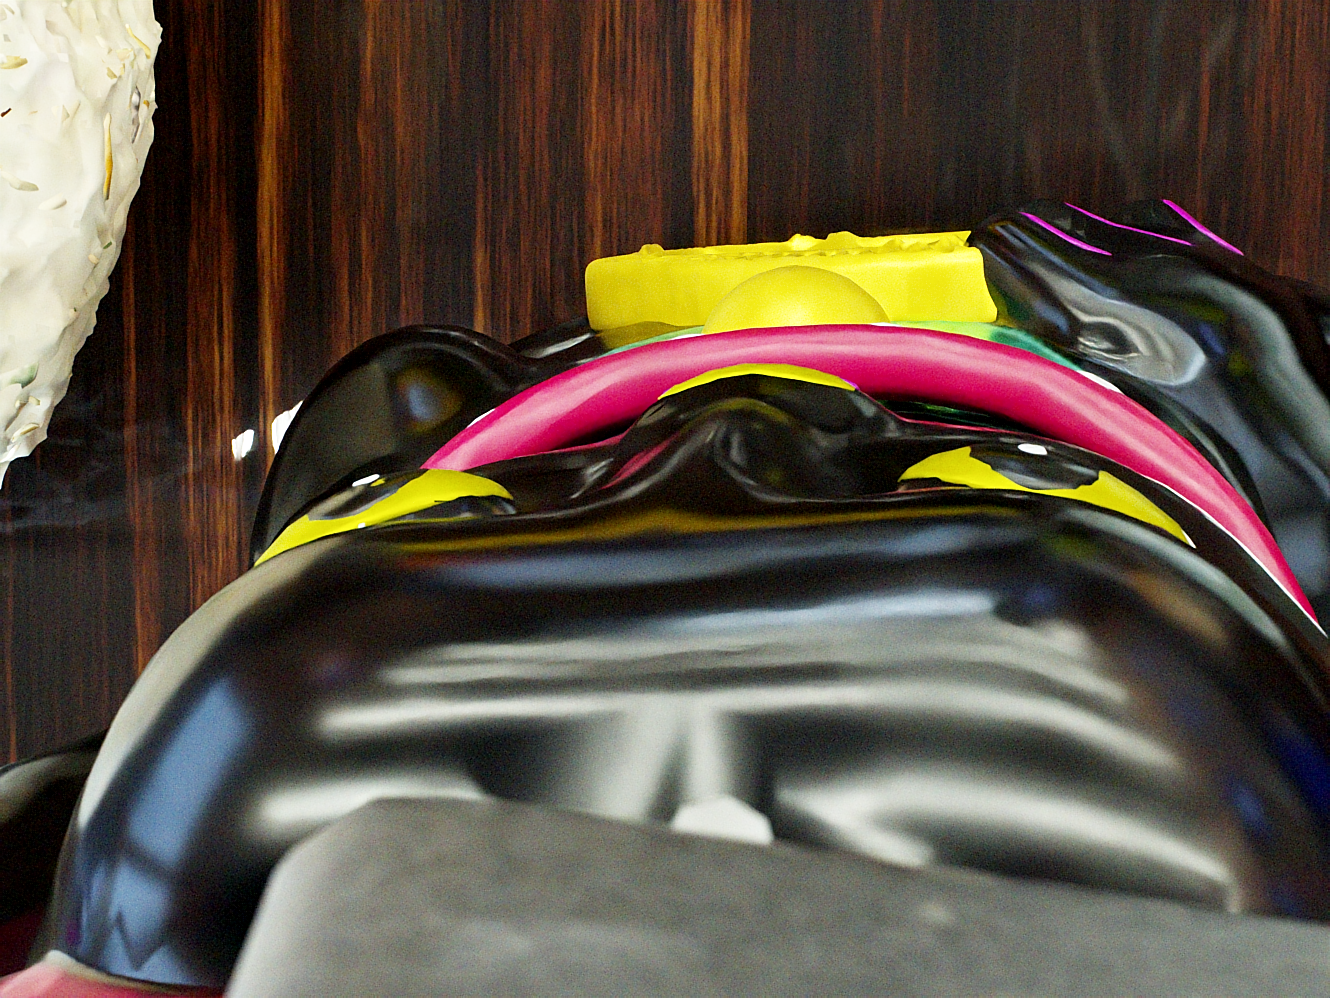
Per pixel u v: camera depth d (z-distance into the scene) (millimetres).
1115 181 274
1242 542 185
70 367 249
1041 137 275
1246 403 208
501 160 285
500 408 197
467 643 138
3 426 241
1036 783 130
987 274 222
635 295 247
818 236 280
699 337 195
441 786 135
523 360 241
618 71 282
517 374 235
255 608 145
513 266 287
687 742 133
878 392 193
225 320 293
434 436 226
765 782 131
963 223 277
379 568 143
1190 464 186
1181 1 271
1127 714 132
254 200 291
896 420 170
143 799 143
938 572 136
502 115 285
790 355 193
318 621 142
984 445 153
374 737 137
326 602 143
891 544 138
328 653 140
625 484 149
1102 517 140
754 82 279
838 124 278
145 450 297
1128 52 272
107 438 298
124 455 298
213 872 139
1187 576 139
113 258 263
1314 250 272
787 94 279
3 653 303
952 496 141
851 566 137
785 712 133
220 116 290
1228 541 162
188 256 293
